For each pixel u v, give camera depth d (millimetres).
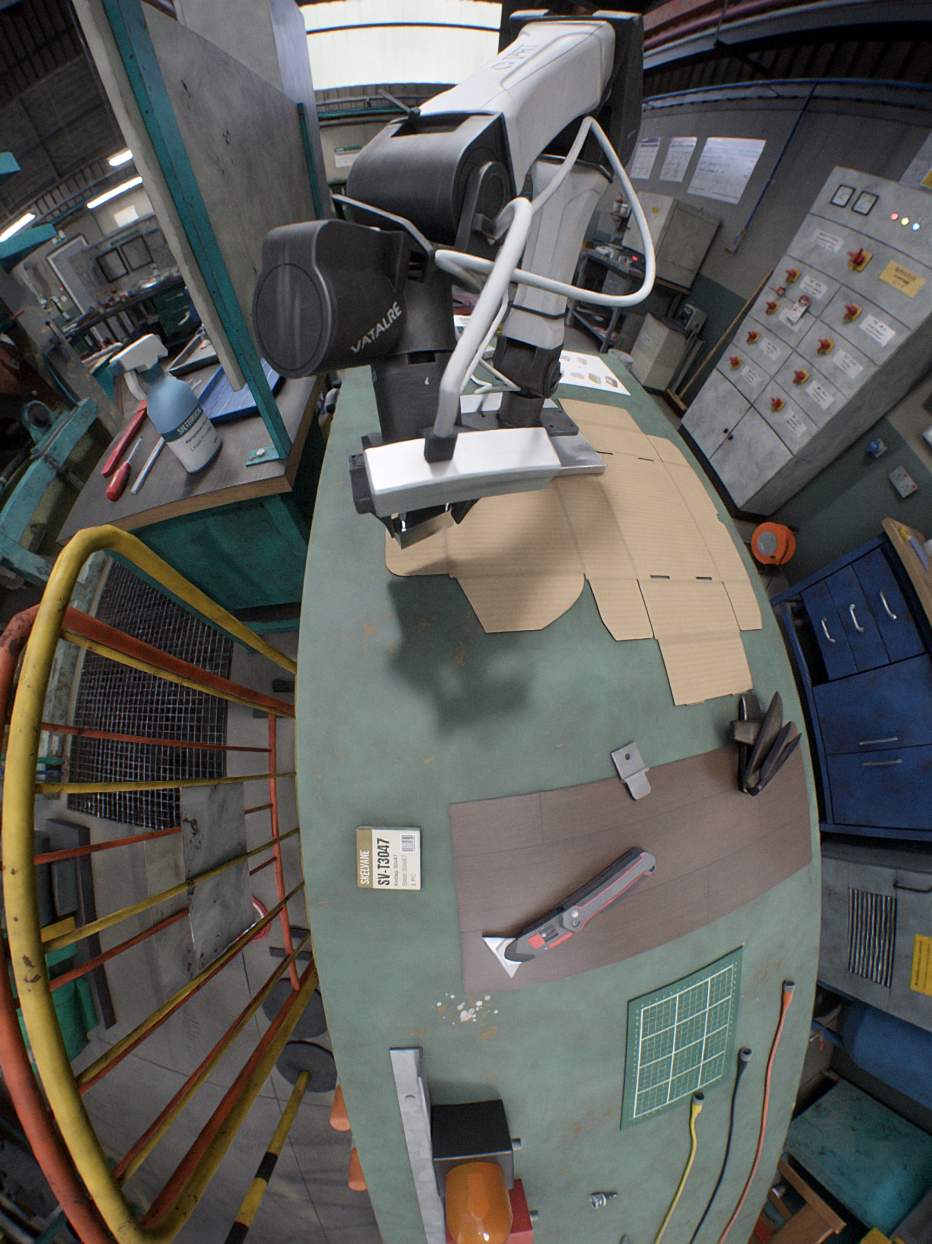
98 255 1150
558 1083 168
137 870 874
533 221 157
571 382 531
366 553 369
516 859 266
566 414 437
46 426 813
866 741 679
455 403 91
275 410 365
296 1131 482
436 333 136
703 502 426
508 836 273
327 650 330
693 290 1366
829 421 752
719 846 260
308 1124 508
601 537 384
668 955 221
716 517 417
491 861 265
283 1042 369
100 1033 517
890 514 711
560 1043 190
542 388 328
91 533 244
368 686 319
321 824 273
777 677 330
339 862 262
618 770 289
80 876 766
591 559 372
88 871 815
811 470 1054
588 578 363
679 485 435
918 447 485
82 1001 507
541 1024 201
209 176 104
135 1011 618
